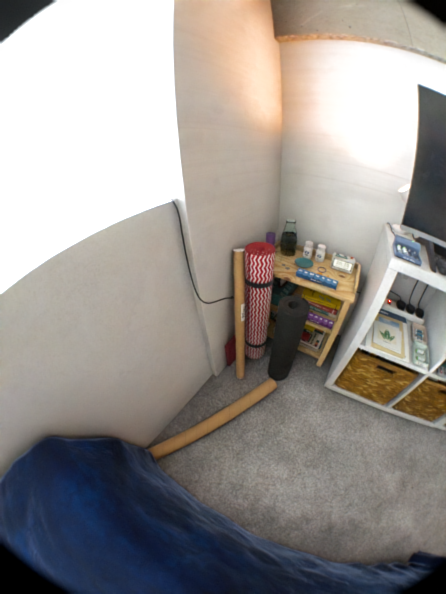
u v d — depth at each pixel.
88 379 0.407
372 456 0.593
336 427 0.751
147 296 0.516
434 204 0.359
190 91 0.322
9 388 0.211
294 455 0.679
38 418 0.274
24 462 0.165
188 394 0.889
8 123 0.554
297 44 0.387
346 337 0.875
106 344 0.439
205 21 0.190
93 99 1.089
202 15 0.168
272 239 0.809
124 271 0.430
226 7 0.171
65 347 0.338
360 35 0.202
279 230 1.060
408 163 0.497
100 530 0.124
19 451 0.201
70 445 0.295
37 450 0.210
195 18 0.168
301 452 0.686
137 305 0.495
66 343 0.339
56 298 0.300
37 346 0.275
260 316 0.884
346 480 0.538
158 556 0.122
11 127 0.656
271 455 0.691
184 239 0.557
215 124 0.436
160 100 0.321
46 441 0.246
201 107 0.372
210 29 0.220
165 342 0.638
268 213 0.894
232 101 0.437
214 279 0.710
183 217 0.509
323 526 0.387
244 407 0.840
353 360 0.728
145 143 0.426
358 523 0.349
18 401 0.228
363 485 0.494
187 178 0.449
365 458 0.596
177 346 0.702
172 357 0.696
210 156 0.477
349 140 0.596
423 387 0.547
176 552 0.149
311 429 0.766
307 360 1.072
